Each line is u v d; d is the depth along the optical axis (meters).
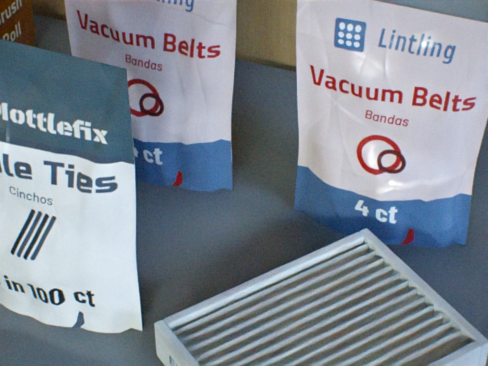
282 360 0.508
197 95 0.590
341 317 0.527
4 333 0.543
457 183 0.569
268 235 0.597
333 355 0.506
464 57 0.523
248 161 0.646
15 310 0.553
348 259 0.560
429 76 0.533
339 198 0.580
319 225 0.603
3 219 0.519
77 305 0.538
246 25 0.722
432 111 0.542
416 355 0.508
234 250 0.588
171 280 0.571
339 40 0.538
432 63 0.529
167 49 0.578
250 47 0.731
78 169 0.489
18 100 0.483
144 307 0.556
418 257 0.584
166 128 0.601
